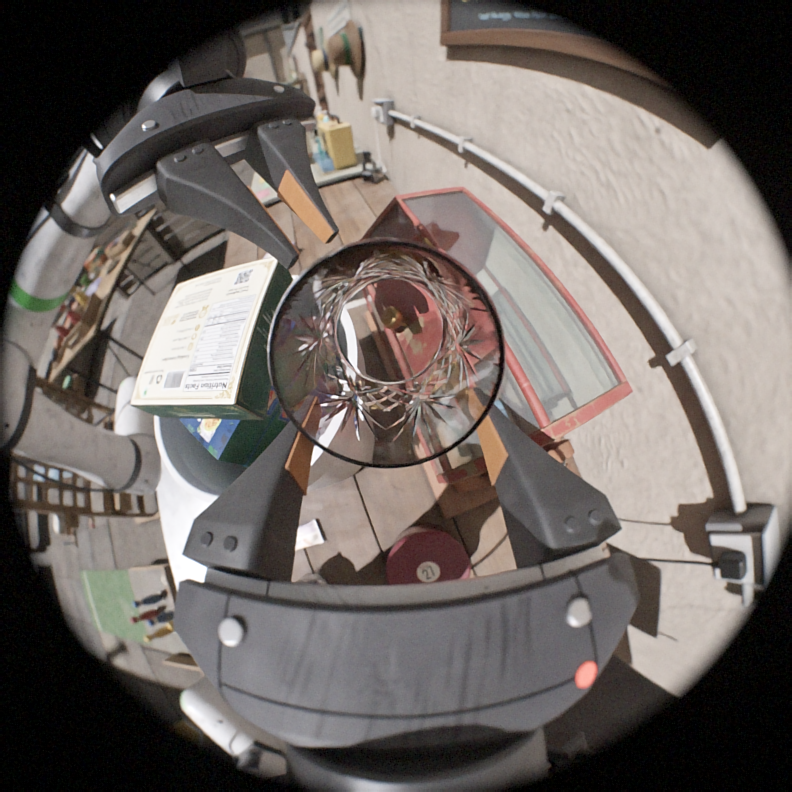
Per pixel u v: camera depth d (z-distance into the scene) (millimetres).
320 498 429
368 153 689
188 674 644
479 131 360
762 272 72
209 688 214
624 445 365
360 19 290
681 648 163
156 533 1005
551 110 199
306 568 382
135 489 345
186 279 1768
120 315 1737
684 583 211
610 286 298
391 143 761
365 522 414
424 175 679
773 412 91
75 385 655
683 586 211
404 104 514
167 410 143
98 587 755
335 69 774
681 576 221
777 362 80
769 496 88
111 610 704
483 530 401
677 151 94
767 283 71
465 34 163
